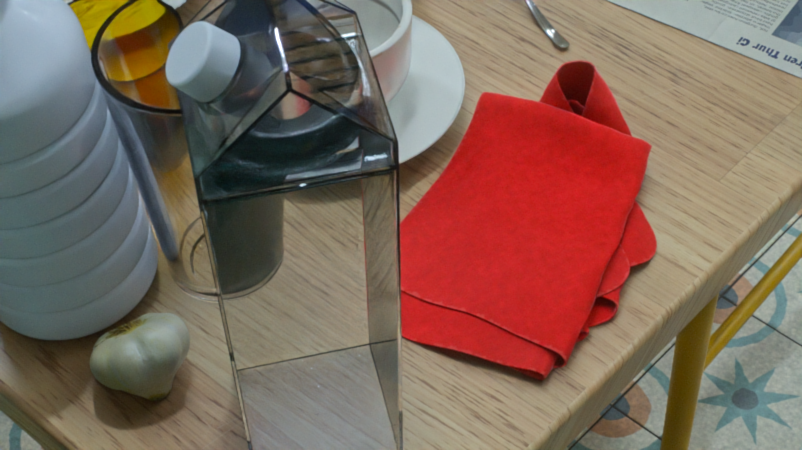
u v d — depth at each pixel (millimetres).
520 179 826
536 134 842
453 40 922
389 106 876
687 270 800
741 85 890
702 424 1636
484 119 856
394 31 868
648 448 1618
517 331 763
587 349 768
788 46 910
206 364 768
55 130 676
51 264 727
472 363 764
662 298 788
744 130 866
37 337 771
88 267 739
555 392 751
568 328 762
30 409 753
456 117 879
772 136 862
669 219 823
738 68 900
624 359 765
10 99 654
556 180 826
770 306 1739
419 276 798
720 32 920
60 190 698
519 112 848
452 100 863
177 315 789
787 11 931
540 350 757
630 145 832
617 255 796
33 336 772
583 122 839
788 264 1509
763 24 923
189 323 785
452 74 877
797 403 1651
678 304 786
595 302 785
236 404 751
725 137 863
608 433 1632
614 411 1650
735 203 830
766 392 1661
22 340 781
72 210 713
